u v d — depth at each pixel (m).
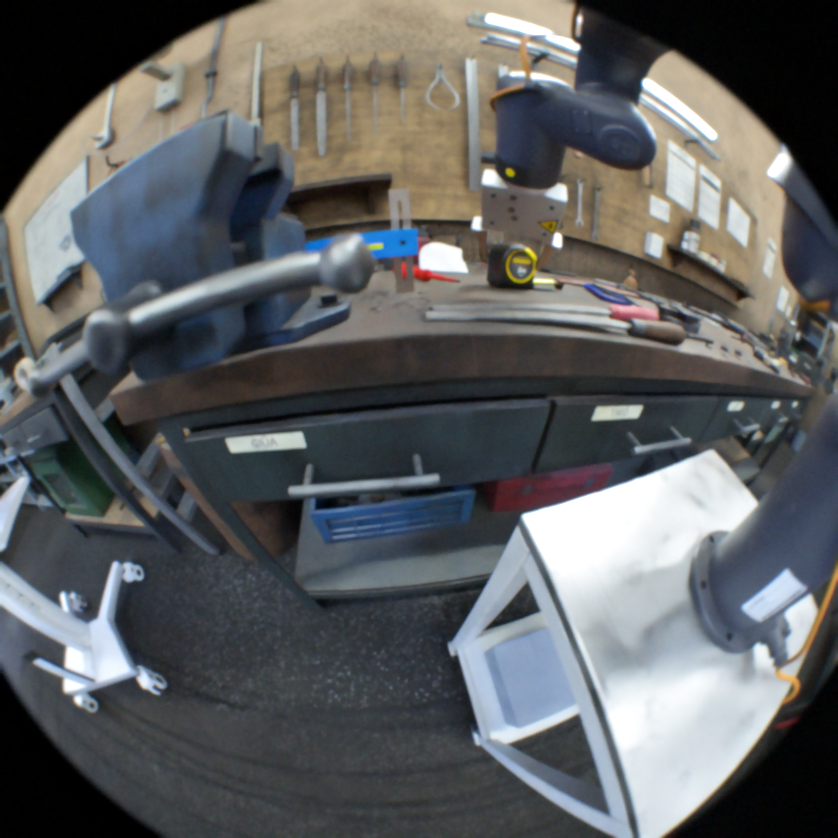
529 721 0.330
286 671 0.628
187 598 0.757
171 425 0.282
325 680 0.622
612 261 0.787
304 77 0.265
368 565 0.729
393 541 0.788
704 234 0.595
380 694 0.600
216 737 0.387
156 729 0.312
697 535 0.171
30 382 0.059
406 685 0.624
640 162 0.103
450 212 0.657
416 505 0.711
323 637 0.732
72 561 0.691
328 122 0.409
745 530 0.107
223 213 0.095
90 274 0.468
